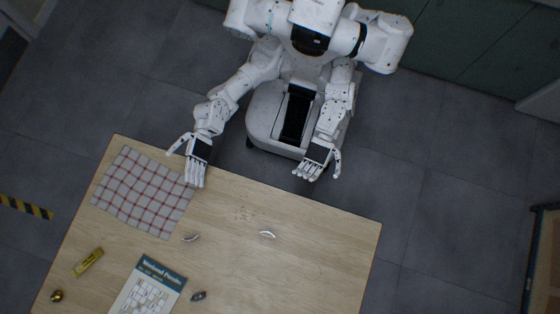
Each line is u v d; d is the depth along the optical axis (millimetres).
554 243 1955
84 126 2207
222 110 1218
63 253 1323
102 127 2207
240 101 2266
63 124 2207
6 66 2202
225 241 1344
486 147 2225
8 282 1984
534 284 1920
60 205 2089
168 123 2222
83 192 2110
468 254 2069
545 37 1664
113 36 2359
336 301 1301
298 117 1646
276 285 1311
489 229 2105
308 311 1291
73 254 1323
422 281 2028
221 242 1343
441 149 2216
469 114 2275
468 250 2074
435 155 2206
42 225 2060
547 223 2000
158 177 1396
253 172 2159
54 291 1276
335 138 1190
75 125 2207
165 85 2283
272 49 1309
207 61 2328
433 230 2098
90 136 2192
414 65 2190
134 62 2317
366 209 2120
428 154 2207
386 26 1007
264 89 1879
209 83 2291
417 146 2218
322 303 1299
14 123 2203
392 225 2100
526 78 1970
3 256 2016
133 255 1326
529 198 2154
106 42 2347
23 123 2204
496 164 2200
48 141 2180
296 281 1315
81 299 1286
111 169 1400
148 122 2221
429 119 2262
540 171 2195
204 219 1362
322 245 1348
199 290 1301
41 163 2146
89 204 1367
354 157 2194
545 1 1444
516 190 2164
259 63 1330
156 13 2405
